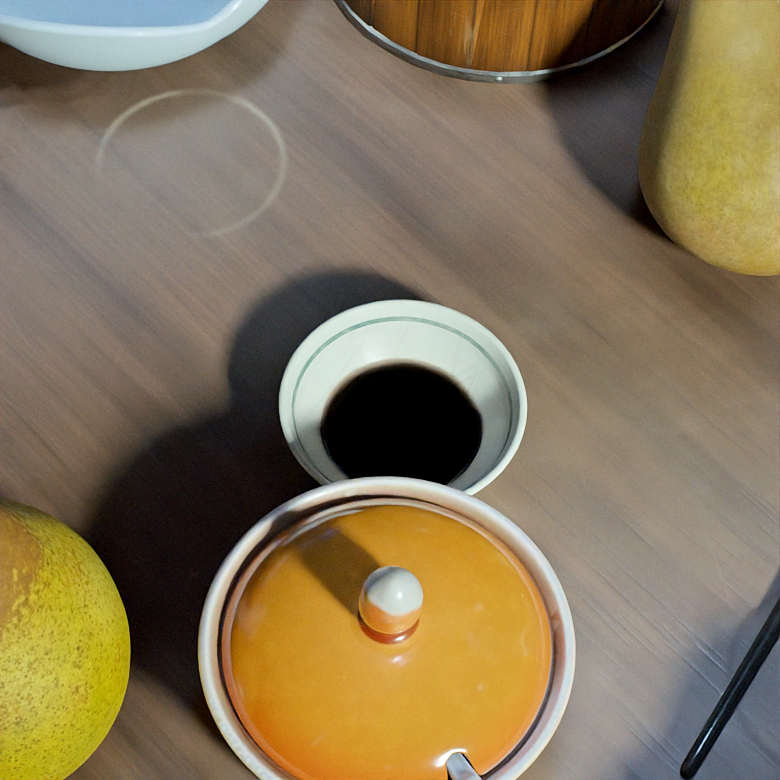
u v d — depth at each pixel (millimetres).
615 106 660
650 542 569
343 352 588
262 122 653
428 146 649
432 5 641
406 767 475
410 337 592
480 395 585
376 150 647
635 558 566
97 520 569
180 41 624
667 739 536
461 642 485
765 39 576
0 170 639
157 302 612
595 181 642
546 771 530
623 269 623
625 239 629
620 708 540
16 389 593
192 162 643
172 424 588
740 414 594
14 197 633
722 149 574
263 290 615
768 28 577
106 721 492
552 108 659
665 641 552
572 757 532
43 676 467
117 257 621
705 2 579
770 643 547
